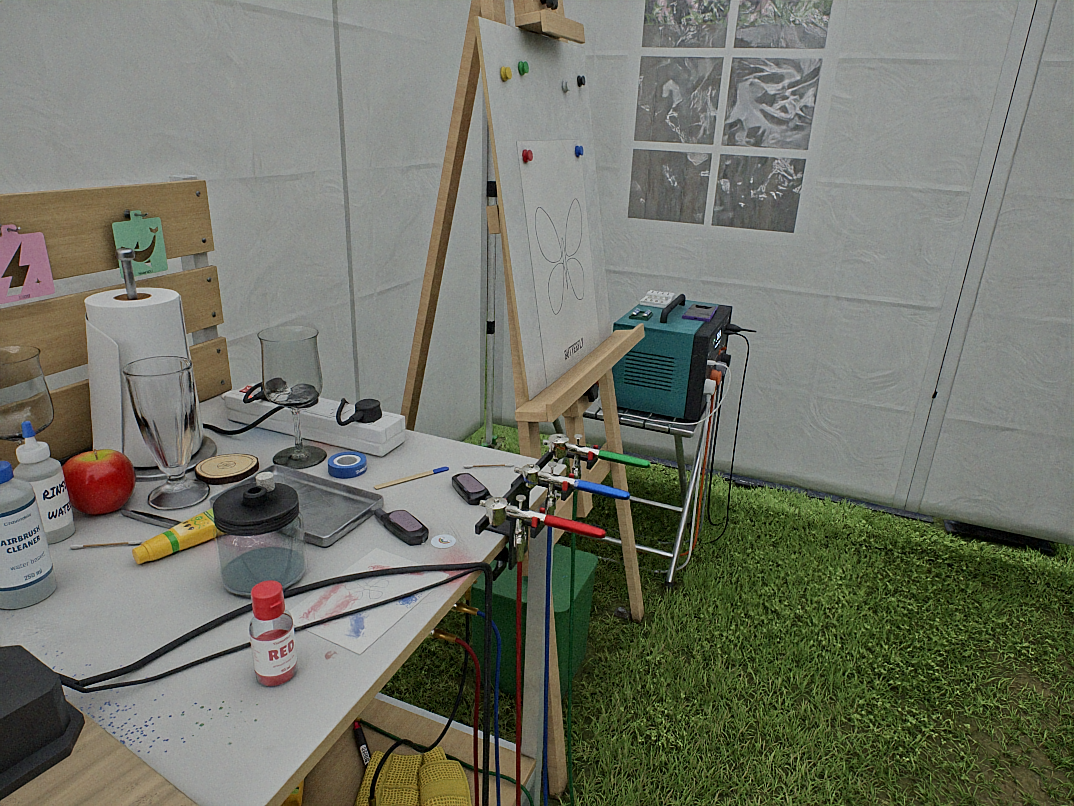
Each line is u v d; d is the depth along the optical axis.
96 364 0.933
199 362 1.207
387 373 2.127
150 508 0.904
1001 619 1.962
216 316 1.223
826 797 1.411
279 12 1.504
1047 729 1.619
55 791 0.520
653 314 1.945
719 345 1.987
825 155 2.084
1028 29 1.814
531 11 1.191
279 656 0.624
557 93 1.312
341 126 1.746
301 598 0.751
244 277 1.546
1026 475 2.156
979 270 2.027
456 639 0.919
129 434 0.961
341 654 0.677
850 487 2.377
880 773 1.470
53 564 0.788
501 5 1.122
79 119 1.161
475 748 0.969
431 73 2.060
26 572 0.708
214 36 1.368
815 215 2.146
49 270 0.930
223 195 1.455
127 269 0.928
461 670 1.713
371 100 1.833
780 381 2.348
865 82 1.988
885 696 1.692
